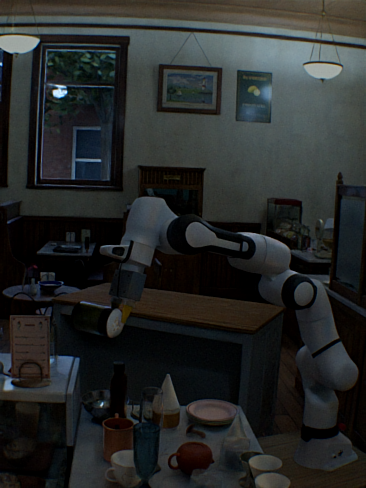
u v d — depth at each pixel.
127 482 1.308
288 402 4.289
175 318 3.097
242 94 7.407
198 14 7.203
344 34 7.403
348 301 3.565
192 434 1.646
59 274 7.491
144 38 7.230
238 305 3.454
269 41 7.356
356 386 3.375
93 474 1.381
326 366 1.730
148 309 3.270
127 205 6.987
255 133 7.483
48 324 1.548
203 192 7.519
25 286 4.513
